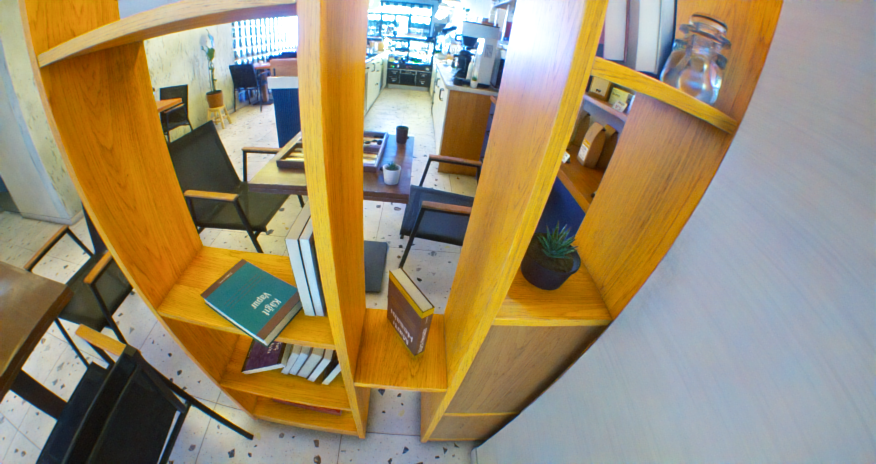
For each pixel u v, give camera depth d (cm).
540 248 54.4
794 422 10.4
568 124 26.3
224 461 83.6
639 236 43.5
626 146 47.4
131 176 41.8
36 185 138.9
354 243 54.6
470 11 540.4
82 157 29.6
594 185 104.3
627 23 24.2
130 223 43.0
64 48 17.2
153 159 47.3
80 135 28.3
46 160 130.5
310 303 55.3
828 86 9.0
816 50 9.1
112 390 34.1
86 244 155.6
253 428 97.5
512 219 36.9
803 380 10.9
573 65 22.6
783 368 13.3
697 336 24.8
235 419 98.5
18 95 89.0
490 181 48.6
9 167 122.5
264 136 343.4
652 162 40.5
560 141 27.5
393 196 111.8
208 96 329.1
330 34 24.0
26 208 154.6
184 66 287.5
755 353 16.8
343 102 33.7
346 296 50.3
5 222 147.9
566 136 27.1
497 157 45.3
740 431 15.7
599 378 41.9
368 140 150.5
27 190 141.1
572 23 21.4
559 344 53.3
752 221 19.1
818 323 10.8
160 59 242.1
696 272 26.5
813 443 7.9
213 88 363.3
